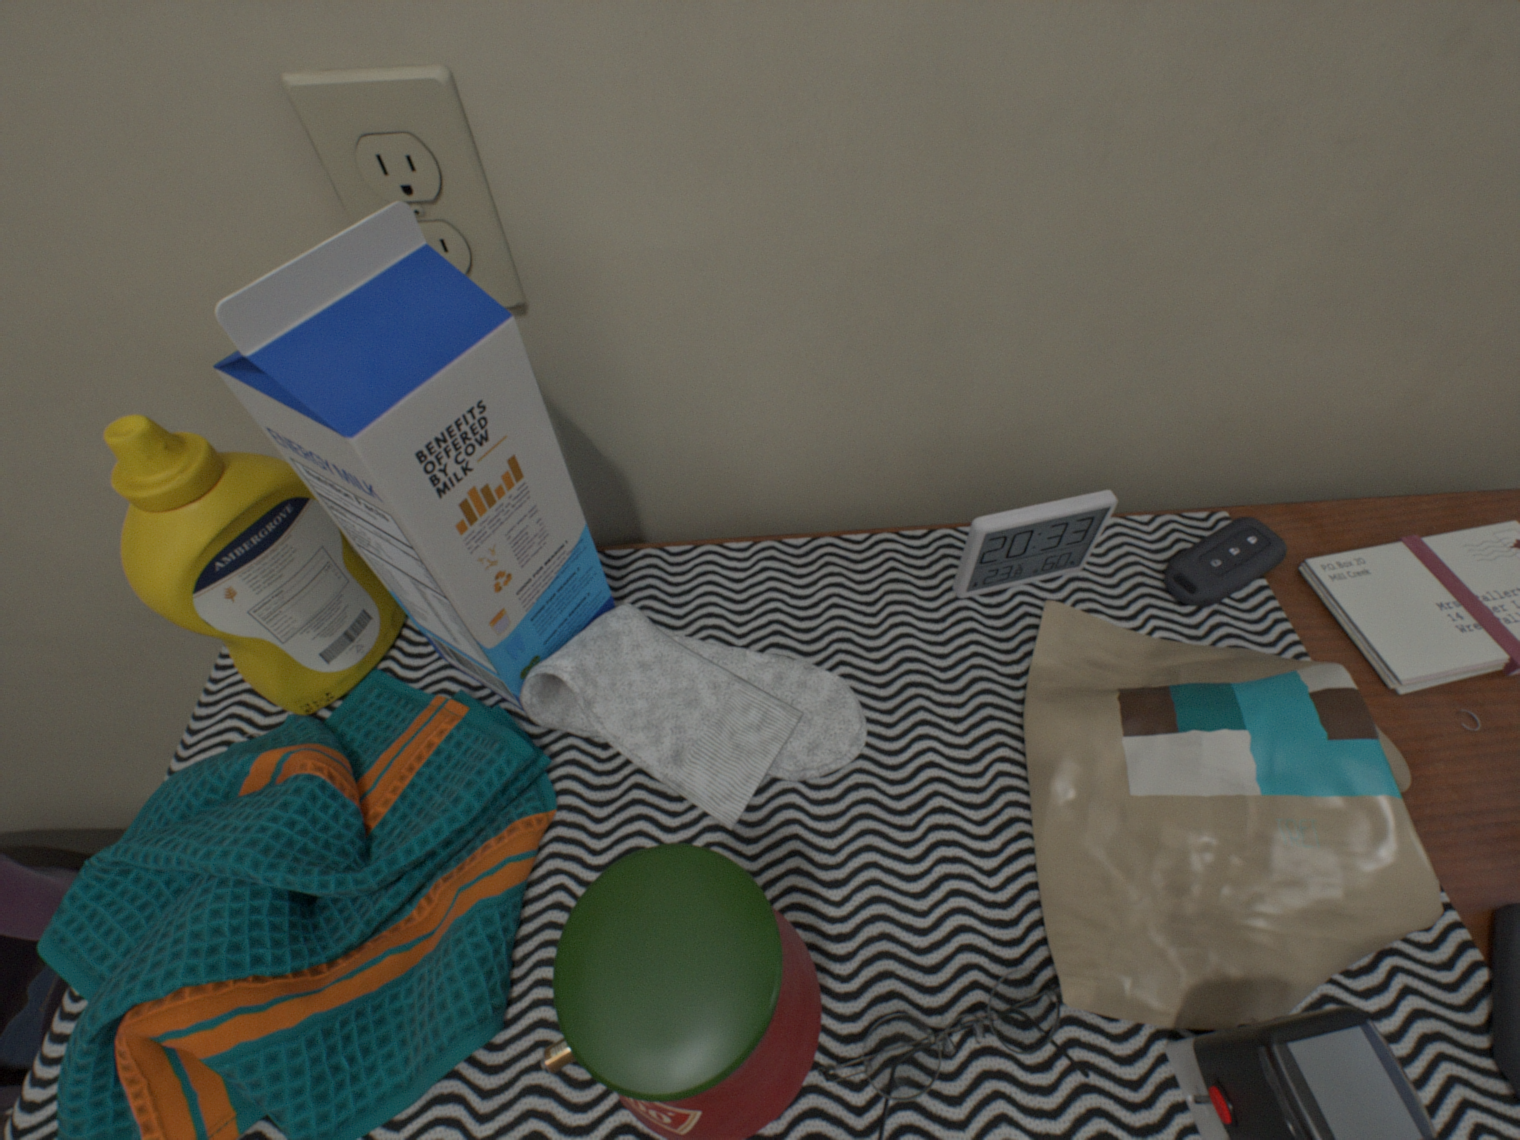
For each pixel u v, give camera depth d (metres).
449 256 0.352
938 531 0.508
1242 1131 0.272
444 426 0.279
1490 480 0.563
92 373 0.399
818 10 0.288
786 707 0.414
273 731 0.423
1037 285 0.397
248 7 0.274
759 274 0.381
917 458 0.501
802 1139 0.309
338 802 0.364
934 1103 0.316
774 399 0.450
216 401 0.420
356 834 0.362
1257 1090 0.259
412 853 0.344
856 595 0.478
